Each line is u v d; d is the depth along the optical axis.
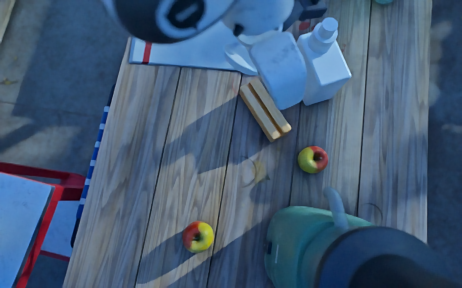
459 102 1.567
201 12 0.208
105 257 0.578
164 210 0.598
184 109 0.644
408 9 0.695
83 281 0.569
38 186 0.610
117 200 0.602
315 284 0.293
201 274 0.571
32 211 0.599
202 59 0.664
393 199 0.600
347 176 0.610
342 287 0.279
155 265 0.575
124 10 0.189
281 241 0.444
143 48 0.671
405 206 0.596
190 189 0.606
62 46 1.653
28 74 1.617
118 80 0.660
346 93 0.650
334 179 0.609
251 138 0.629
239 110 0.643
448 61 1.619
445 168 1.491
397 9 0.695
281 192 0.604
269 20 0.281
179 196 0.603
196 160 0.619
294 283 0.379
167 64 0.666
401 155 0.619
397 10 0.694
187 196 0.603
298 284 0.377
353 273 0.279
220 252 0.579
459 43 1.642
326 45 0.515
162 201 0.601
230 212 0.596
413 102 0.645
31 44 1.657
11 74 1.617
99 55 1.640
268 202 0.600
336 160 0.618
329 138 0.628
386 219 0.591
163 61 0.664
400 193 0.602
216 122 0.637
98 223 0.593
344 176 0.610
